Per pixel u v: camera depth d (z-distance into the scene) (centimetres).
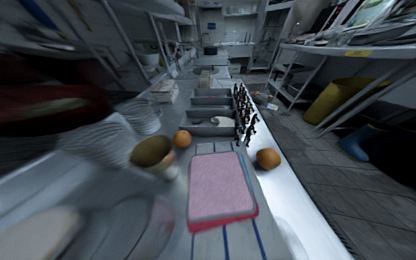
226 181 30.1
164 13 67.2
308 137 153.0
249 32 365.8
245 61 417.5
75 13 277.0
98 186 31.5
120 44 361.6
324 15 304.3
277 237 23.1
